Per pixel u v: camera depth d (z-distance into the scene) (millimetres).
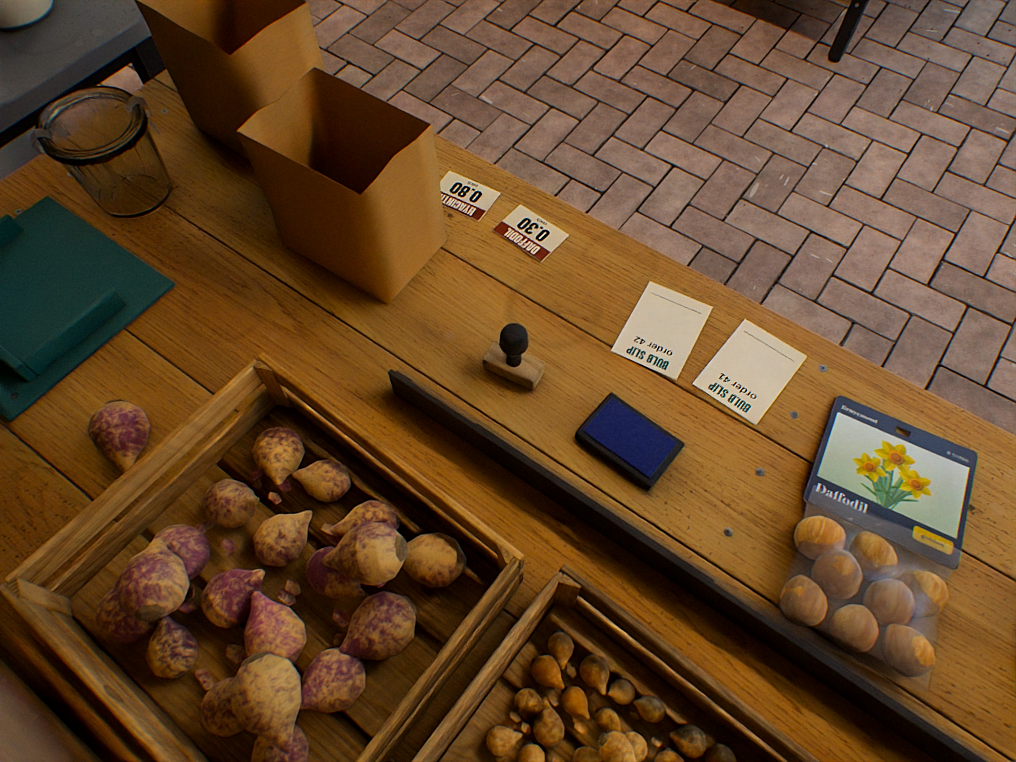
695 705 596
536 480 668
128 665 604
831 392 740
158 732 533
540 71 2257
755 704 596
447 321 784
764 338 770
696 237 1926
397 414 728
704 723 581
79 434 717
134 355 762
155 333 776
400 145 748
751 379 746
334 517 665
